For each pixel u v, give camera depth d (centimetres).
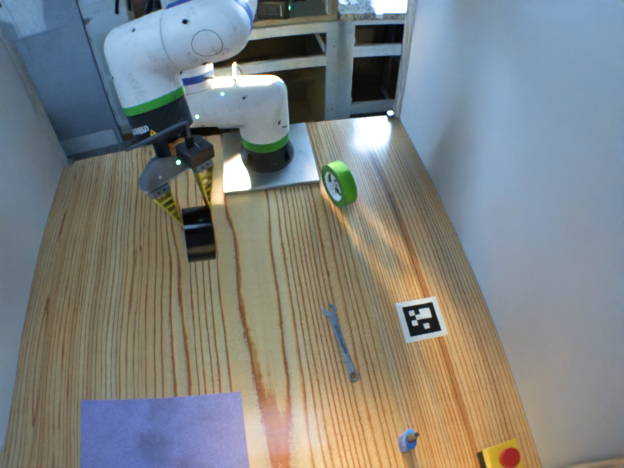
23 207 93.1
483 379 77.5
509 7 59.1
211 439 71.3
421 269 94.8
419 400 75.8
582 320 54.1
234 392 77.4
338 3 142.7
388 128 126.9
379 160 117.7
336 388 78.1
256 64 148.5
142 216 106.5
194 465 67.8
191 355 82.6
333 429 72.9
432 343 83.3
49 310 88.3
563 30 47.8
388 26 204.2
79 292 91.8
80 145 232.3
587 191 50.7
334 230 102.4
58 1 158.6
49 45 175.4
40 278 94.1
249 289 92.5
